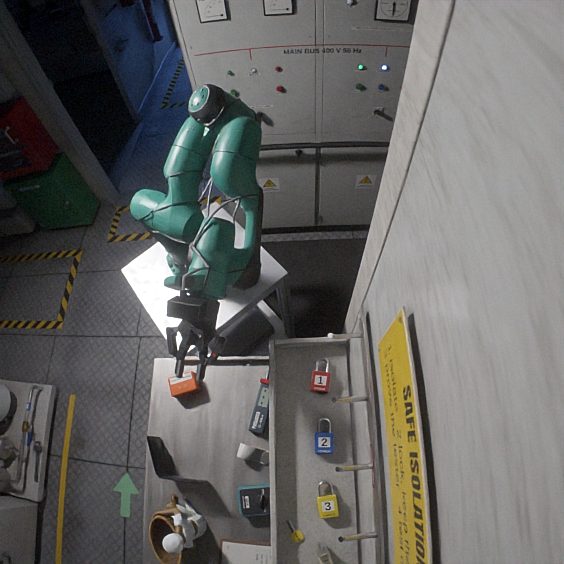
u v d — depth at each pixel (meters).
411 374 0.266
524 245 0.128
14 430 1.621
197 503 0.816
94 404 1.803
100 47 2.259
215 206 1.353
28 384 1.761
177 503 0.807
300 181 1.820
